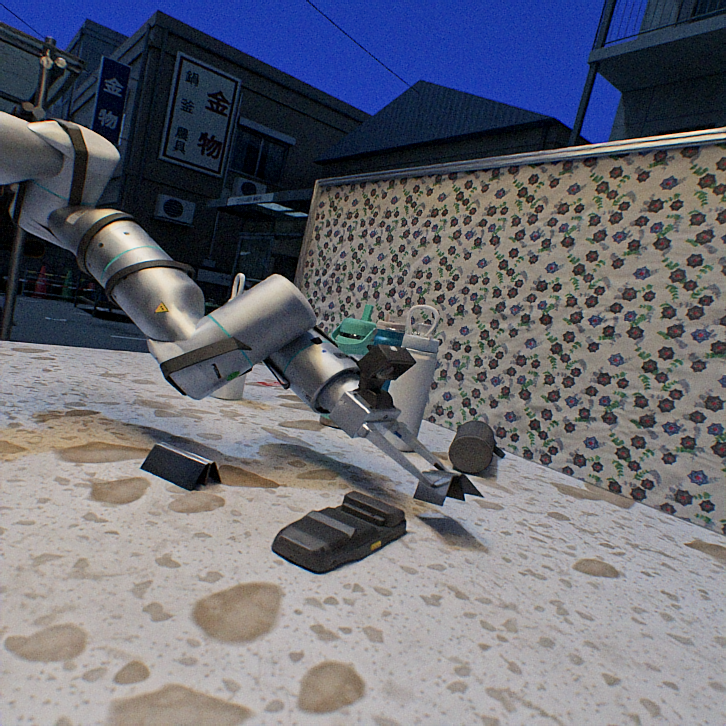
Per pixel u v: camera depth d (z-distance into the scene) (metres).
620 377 0.953
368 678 0.354
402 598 0.462
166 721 0.291
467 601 0.477
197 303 0.730
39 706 0.285
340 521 0.545
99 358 1.329
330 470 0.778
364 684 0.347
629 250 0.964
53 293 10.815
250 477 0.689
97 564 0.428
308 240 1.770
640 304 0.940
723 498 0.816
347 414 0.695
